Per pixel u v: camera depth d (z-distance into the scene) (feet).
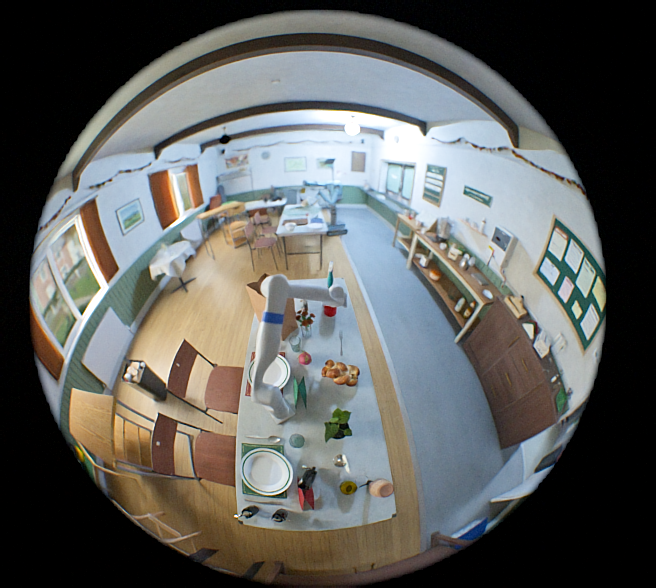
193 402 4.596
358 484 1.712
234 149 14.416
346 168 17.417
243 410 2.671
